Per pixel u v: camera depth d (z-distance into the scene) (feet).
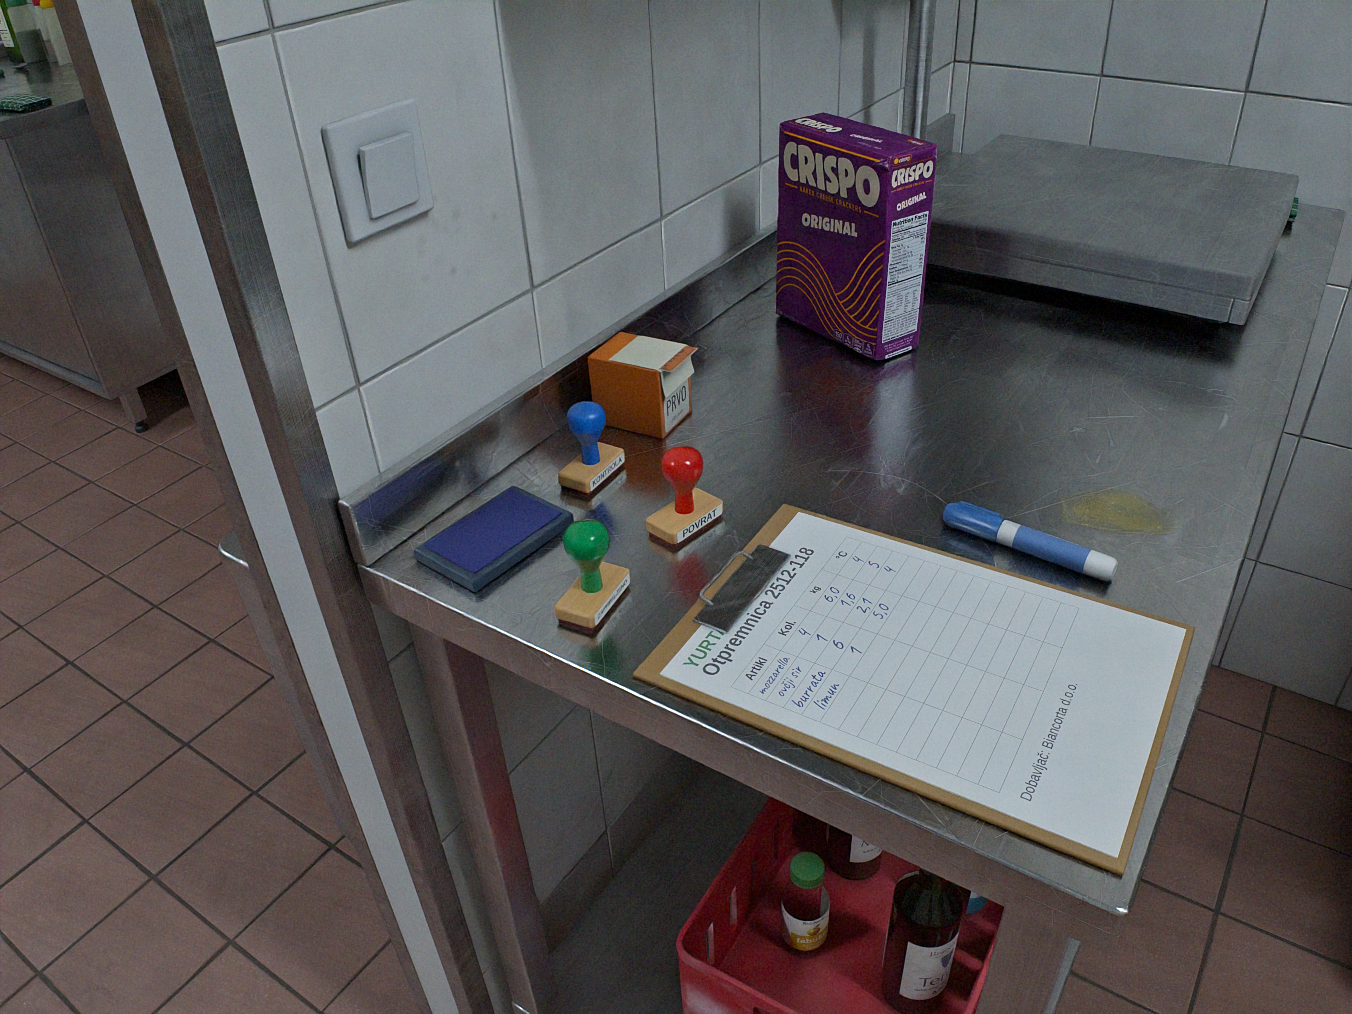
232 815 5.532
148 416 9.385
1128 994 4.463
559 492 2.845
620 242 3.234
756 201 3.883
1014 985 2.076
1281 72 4.387
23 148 7.483
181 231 2.157
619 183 3.132
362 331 2.452
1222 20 4.415
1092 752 1.976
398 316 2.535
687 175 3.434
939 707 2.096
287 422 2.336
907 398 3.188
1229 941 4.638
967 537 2.590
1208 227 3.586
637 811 4.577
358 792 3.287
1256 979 4.474
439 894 3.421
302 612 2.804
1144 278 3.431
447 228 2.588
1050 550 2.456
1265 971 4.502
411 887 3.478
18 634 6.875
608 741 4.144
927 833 1.881
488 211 2.694
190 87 1.904
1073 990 4.497
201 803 5.607
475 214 2.657
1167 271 3.375
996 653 2.217
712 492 2.810
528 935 3.594
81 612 7.044
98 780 5.770
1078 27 4.768
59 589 7.272
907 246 3.198
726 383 3.321
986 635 2.266
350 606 2.680
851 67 4.223
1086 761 1.959
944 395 3.193
